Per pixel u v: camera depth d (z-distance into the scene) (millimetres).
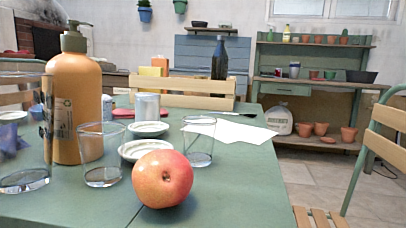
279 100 2692
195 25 2531
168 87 927
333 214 761
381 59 2436
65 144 363
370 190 1866
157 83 929
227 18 2602
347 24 2418
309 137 2415
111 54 2913
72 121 357
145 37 2800
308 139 2341
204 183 341
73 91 348
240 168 399
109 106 647
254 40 2603
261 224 258
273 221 264
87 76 356
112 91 2392
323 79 2097
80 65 348
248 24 2578
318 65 2524
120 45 2871
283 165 2262
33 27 2038
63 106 350
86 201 281
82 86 353
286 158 2446
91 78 362
